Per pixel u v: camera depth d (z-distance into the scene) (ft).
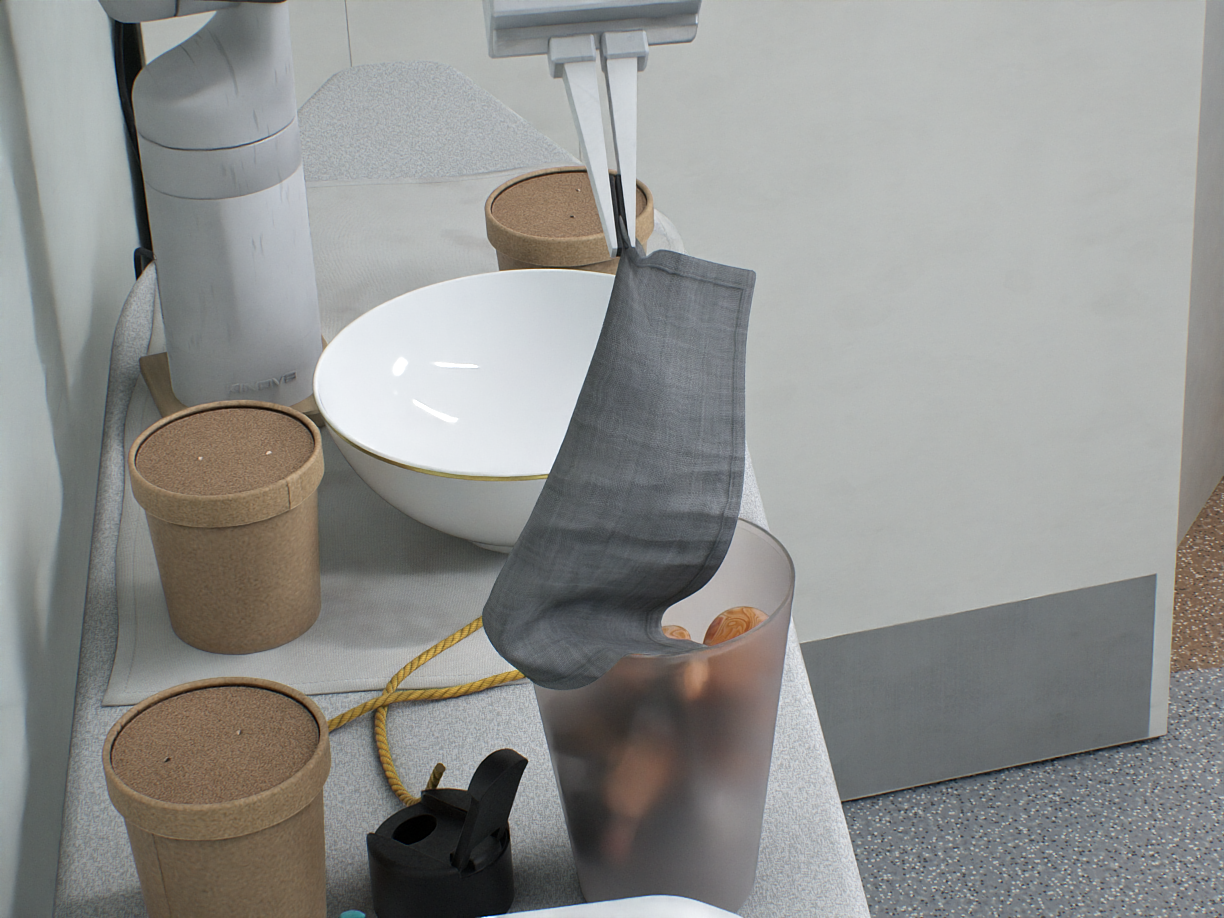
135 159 8.152
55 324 6.097
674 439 4.165
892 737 9.467
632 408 4.111
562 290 5.797
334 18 7.838
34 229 5.898
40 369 5.804
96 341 6.816
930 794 9.601
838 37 8.253
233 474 5.146
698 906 3.990
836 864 4.694
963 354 8.857
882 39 8.292
